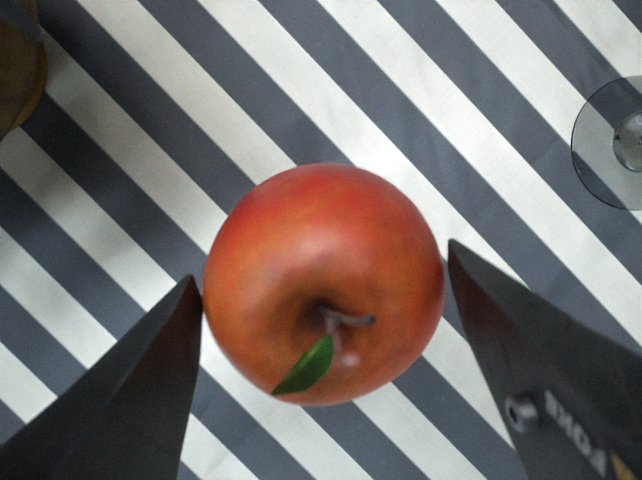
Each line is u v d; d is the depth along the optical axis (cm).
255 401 22.7
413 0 21.8
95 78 21.7
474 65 22.0
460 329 22.7
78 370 22.5
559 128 22.3
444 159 22.3
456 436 23.0
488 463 23.1
